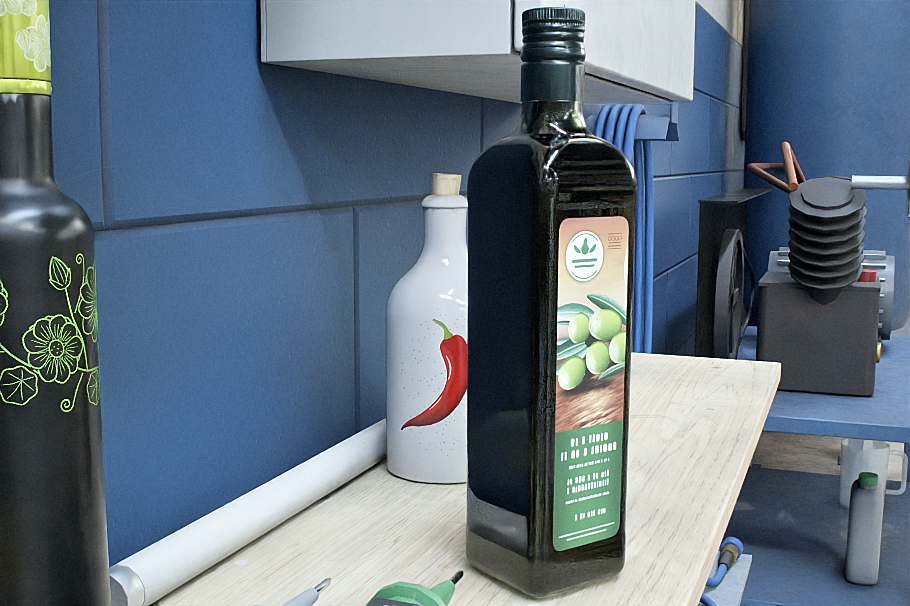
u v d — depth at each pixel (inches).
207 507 26.23
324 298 31.51
